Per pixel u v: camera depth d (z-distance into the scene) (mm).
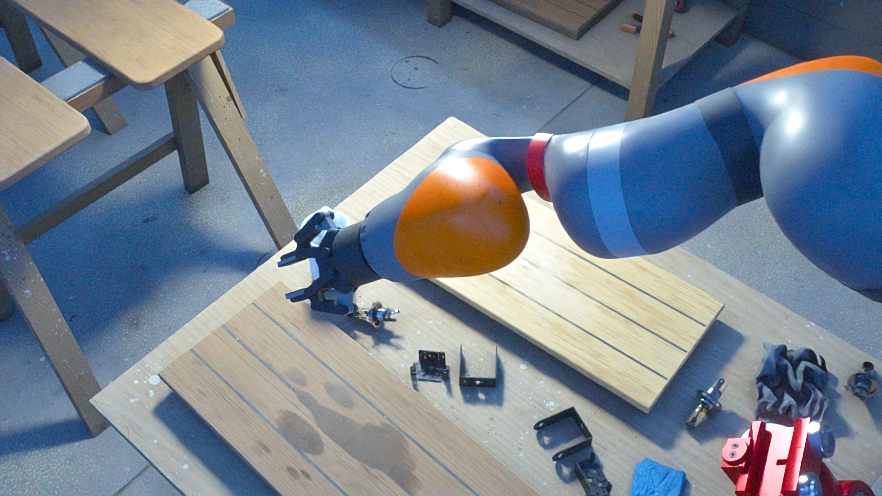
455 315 1477
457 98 2947
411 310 1484
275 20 3235
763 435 1005
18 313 2409
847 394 1371
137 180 2725
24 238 2248
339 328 1463
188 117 2359
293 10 3272
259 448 1284
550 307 1437
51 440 2164
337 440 1290
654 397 1329
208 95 2112
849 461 1300
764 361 1358
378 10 3265
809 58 3019
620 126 907
